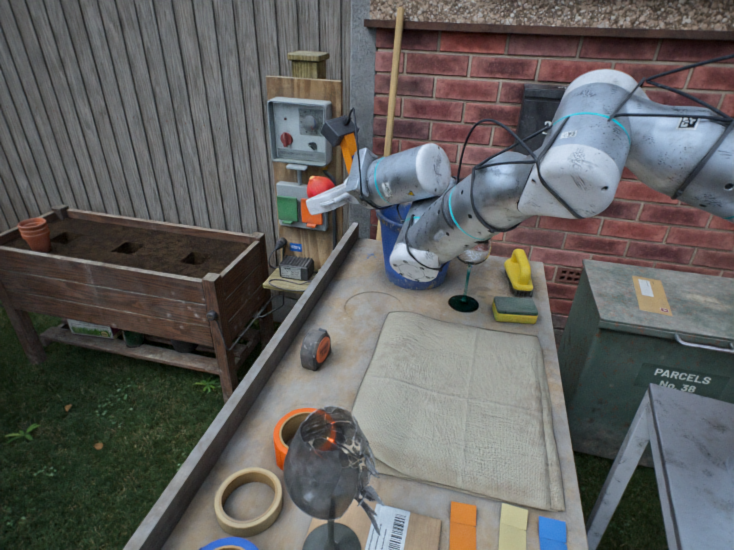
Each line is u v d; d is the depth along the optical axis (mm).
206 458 702
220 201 2129
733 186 531
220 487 674
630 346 1437
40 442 1712
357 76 1690
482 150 1709
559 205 575
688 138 531
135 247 1905
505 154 655
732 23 1349
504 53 1544
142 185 2199
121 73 1939
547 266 1874
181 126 1993
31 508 1497
